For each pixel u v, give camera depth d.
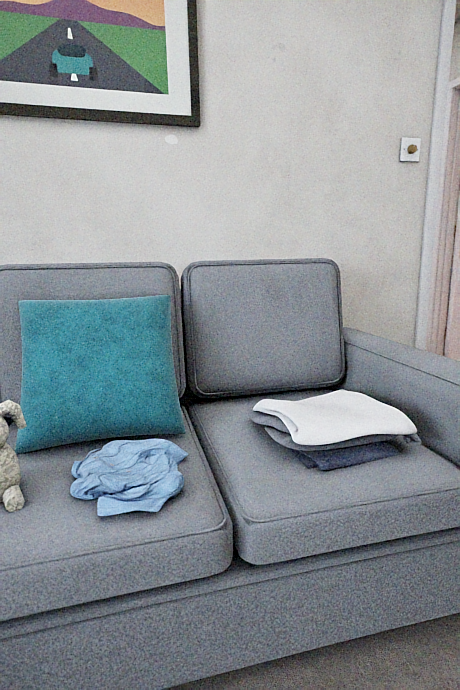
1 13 1.278
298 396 1.423
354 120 1.625
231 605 0.834
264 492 0.849
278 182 1.600
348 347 1.473
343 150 1.638
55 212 1.433
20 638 0.741
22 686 0.757
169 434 1.128
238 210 1.583
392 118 1.661
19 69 1.316
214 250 1.591
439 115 1.692
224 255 1.604
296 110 1.564
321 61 1.551
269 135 1.557
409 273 1.818
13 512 0.788
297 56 1.527
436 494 0.872
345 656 0.980
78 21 1.328
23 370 1.042
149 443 0.988
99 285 1.218
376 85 1.619
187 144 1.493
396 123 1.669
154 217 1.514
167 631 0.809
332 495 0.846
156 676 0.823
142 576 0.736
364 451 0.945
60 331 1.054
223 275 1.315
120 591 0.731
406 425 0.947
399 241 1.775
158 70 1.410
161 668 0.822
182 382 1.319
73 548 0.720
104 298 1.217
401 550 0.909
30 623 0.734
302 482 0.877
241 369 1.322
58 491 0.849
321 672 0.945
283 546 0.797
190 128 1.486
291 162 1.597
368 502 0.840
